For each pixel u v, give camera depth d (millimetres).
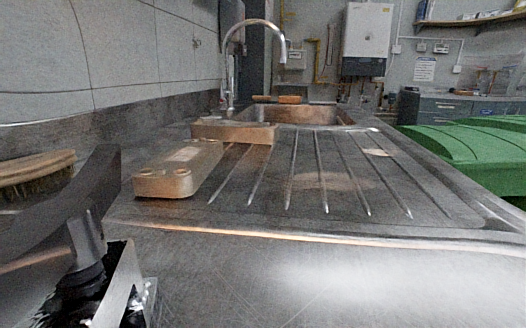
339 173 415
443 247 228
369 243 234
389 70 2845
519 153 863
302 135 667
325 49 2843
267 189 351
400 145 578
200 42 930
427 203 322
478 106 2334
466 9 2560
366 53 2535
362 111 1079
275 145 569
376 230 254
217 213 278
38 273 65
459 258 212
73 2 416
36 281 64
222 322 154
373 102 2983
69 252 76
